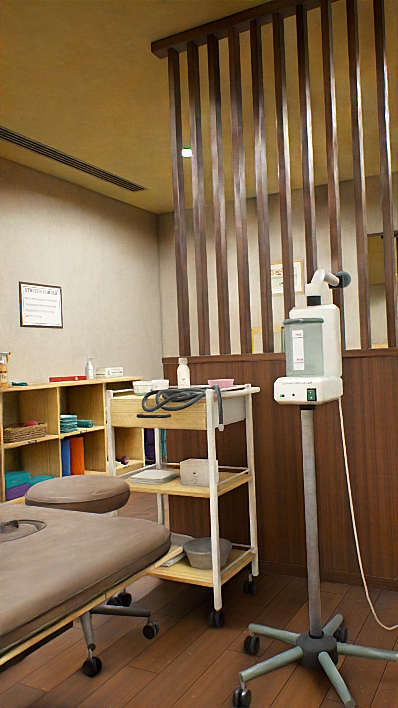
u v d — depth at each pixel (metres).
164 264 6.024
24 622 0.925
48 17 2.537
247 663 1.782
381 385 2.274
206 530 2.649
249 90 3.312
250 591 2.271
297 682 1.668
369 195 5.029
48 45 2.761
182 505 2.708
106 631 2.030
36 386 3.877
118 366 5.360
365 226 2.346
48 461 4.123
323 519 2.390
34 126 3.695
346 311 5.135
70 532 1.309
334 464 2.365
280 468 2.476
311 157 2.447
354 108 2.325
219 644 1.906
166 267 6.013
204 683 1.682
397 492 2.249
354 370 2.323
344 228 5.135
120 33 2.684
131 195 5.327
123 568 1.156
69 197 4.850
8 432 3.719
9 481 3.692
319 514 2.397
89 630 1.821
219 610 2.053
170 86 2.730
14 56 2.847
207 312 2.698
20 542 1.255
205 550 2.284
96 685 1.694
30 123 3.646
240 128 2.592
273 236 5.452
